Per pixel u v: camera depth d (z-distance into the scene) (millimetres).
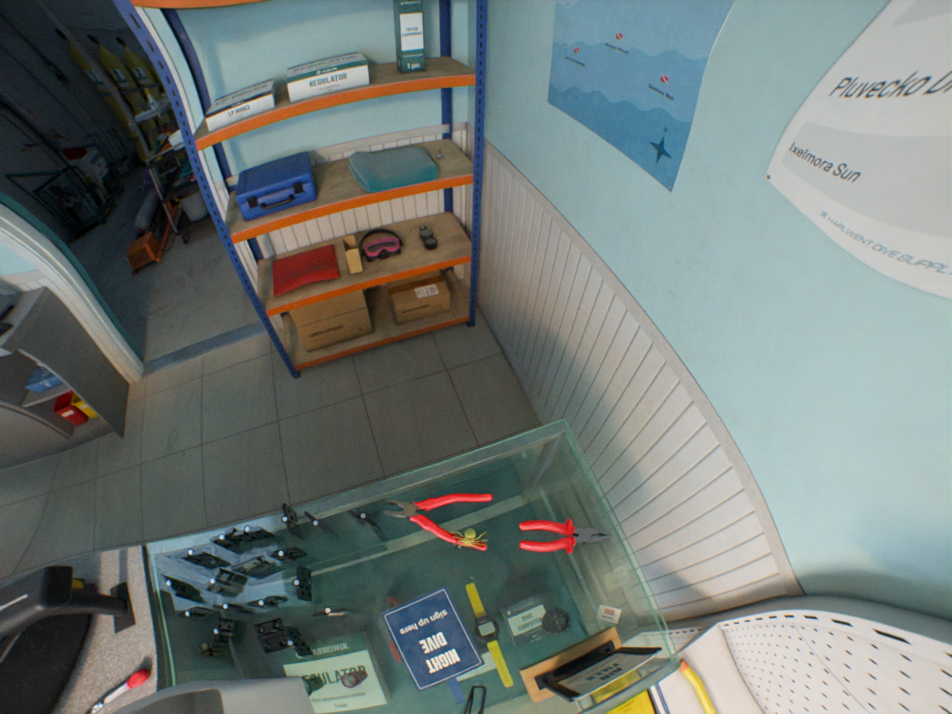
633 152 790
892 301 346
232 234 1295
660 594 1179
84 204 3153
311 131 1434
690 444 915
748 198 537
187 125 886
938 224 309
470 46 1300
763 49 389
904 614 404
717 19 424
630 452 1213
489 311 2190
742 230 584
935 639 369
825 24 344
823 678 494
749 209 546
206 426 1889
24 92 3204
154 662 513
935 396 337
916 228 319
